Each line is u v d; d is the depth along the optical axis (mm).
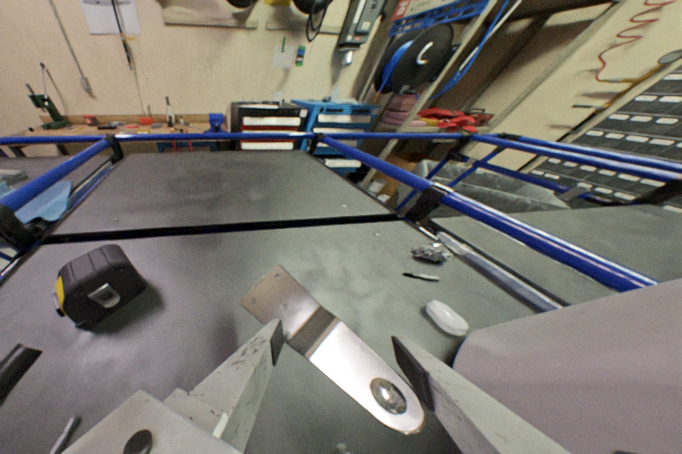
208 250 295
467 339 179
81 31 1255
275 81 1611
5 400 152
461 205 300
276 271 177
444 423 60
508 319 212
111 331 197
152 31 1298
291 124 1385
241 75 1552
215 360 178
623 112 866
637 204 466
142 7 1210
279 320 128
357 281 252
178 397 60
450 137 760
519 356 127
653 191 447
